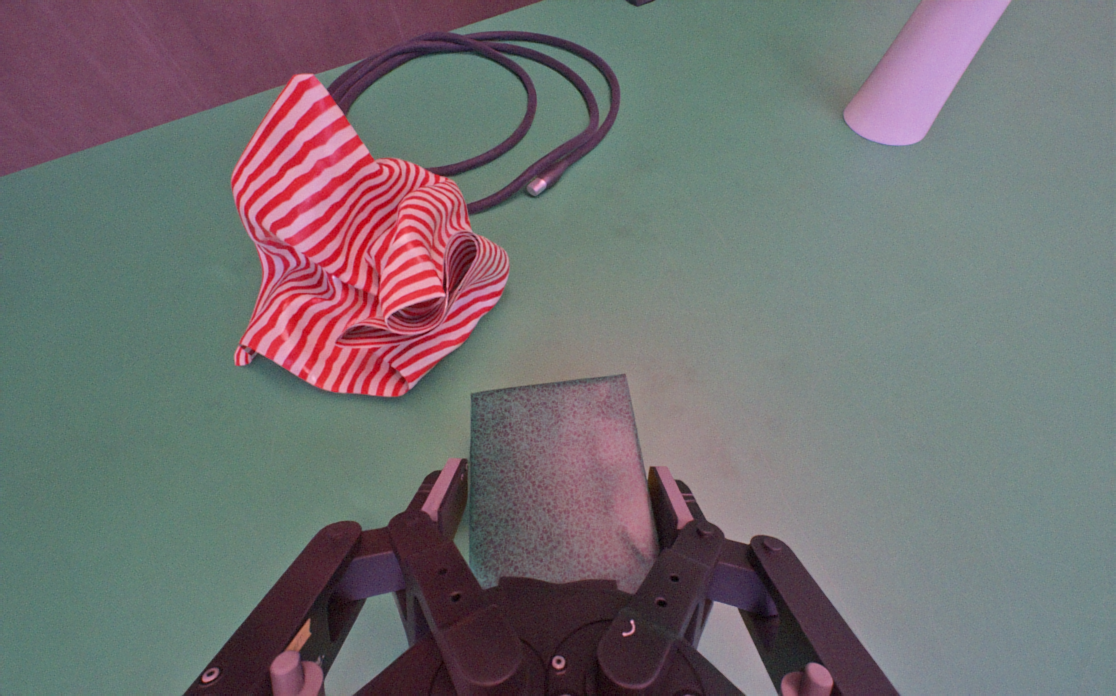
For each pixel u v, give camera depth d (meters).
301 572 0.104
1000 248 0.256
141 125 0.875
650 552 0.147
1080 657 0.158
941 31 0.252
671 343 0.227
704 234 0.265
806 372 0.217
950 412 0.205
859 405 0.208
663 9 0.410
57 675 0.161
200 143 0.320
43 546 0.183
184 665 0.161
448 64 0.368
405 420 0.208
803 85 0.343
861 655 0.090
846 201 0.277
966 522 0.181
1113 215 0.267
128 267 0.260
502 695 0.075
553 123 0.324
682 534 0.126
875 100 0.294
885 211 0.272
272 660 0.082
